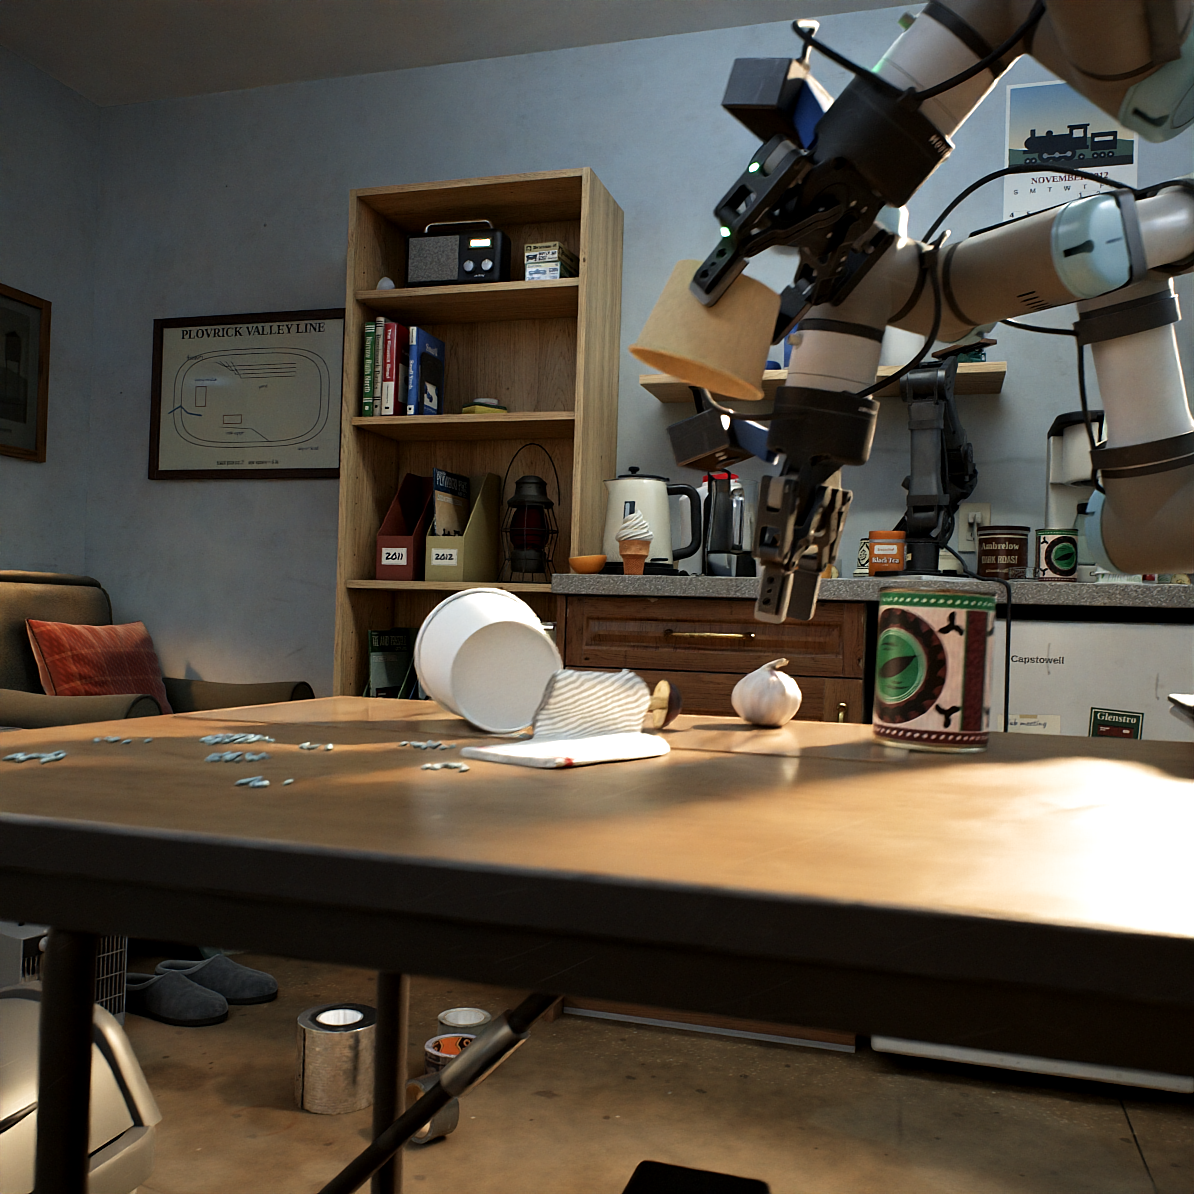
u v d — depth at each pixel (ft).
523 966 1.270
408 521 9.519
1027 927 0.994
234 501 10.415
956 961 1.010
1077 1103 6.435
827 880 1.119
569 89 9.537
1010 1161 5.703
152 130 10.769
